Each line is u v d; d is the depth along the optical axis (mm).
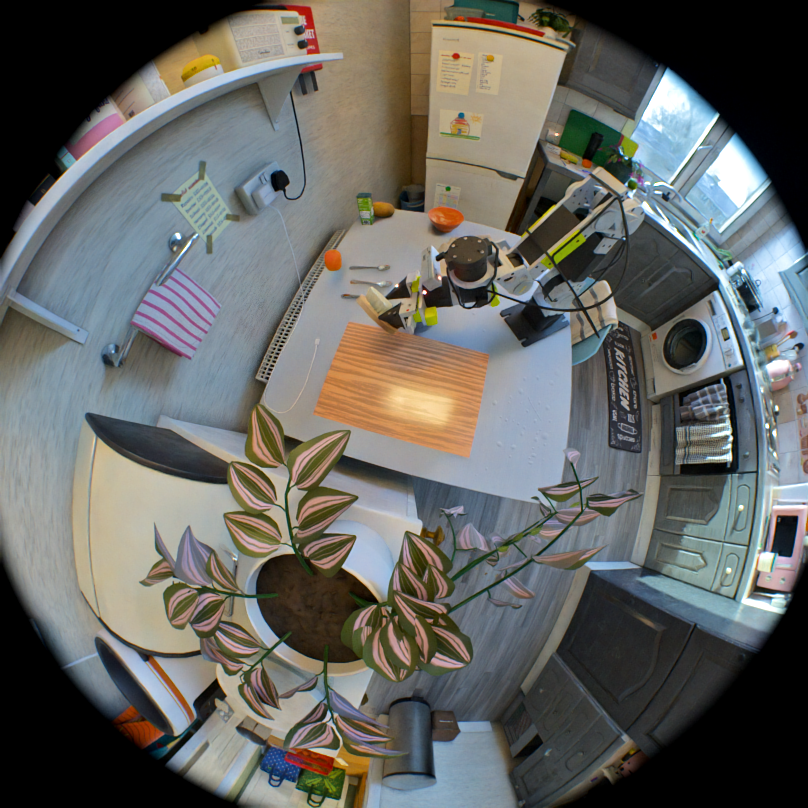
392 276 616
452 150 725
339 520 270
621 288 1129
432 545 153
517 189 830
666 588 522
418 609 129
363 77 340
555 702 487
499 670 875
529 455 493
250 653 116
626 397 1268
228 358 507
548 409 516
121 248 153
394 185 1122
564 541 1081
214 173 237
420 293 385
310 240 660
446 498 1171
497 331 568
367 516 283
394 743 471
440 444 503
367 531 253
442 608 130
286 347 571
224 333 469
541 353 552
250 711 113
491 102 428
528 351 554
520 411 518
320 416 523
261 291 546
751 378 382
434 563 155
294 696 132
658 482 1011
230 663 107
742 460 407
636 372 1308
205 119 130
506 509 1146
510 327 566
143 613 114
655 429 1164
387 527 279
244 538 134
